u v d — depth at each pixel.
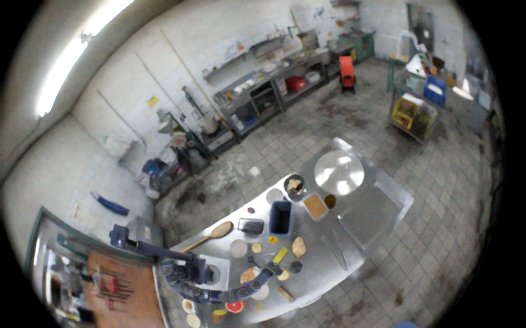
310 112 2.603
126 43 1.418
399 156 1.299
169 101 2.406
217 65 2.410
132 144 2.328
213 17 1.820
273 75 2.409
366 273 0.794
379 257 0.823
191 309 0.565
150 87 2.093
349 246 0.575
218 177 2.549
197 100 2.643
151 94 2.170
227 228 0.949
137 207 2.322
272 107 2.843
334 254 0.579
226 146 2.815
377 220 0.573
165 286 1.445
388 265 0.706
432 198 0.734
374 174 0.742
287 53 2.764
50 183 0.634
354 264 0.495
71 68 0.624
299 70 3.130
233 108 2.419
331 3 2.152
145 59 1.770
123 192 2.172
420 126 1.009
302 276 0.583
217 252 0.877
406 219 0.862
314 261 0.615
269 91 2.750
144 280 1.590
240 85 2.552
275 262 0.435
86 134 1.722
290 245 0.737
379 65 2.620
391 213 0.542
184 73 2.244
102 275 1.877
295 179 0.996
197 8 1.604
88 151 1.664
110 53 1.305
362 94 2.282
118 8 0.560
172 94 2.361
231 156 2.759
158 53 1.824
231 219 1.018
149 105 2.257
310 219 0.788
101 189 1.657
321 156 1.031
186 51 2.026
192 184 2.733
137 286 1.509
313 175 0.967
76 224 0.845
